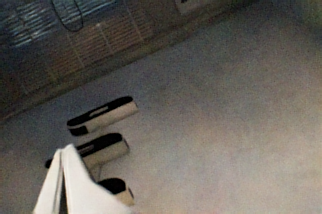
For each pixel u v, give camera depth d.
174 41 5.096
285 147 2.512
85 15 5.040
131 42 5.202
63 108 4.774
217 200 2.360
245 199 2.273
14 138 4.598
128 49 5.220
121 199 2.621
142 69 4.794
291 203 2.110
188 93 3.729
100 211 0.095
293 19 4.193
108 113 3.805
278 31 4.089
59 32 5.085
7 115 5.263
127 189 2.616
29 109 5.223
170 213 2.432
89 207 0.098
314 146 2.410
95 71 5.178
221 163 2.640
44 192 0.114
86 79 5.189
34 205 3.164
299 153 2.412
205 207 2.351
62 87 5.210
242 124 2.927
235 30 4.619
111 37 5.167
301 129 2.598
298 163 2.343
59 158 0.128
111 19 5.080
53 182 0.116
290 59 3.471
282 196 2.178
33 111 5.138
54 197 0.109
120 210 0.092
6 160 4.153
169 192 2.607
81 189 0.107
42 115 4.869
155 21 5.221
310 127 2.578
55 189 0.112
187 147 2.968
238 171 2.502
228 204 2.295
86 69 5.195
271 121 2.810
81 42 5.149
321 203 2.030
